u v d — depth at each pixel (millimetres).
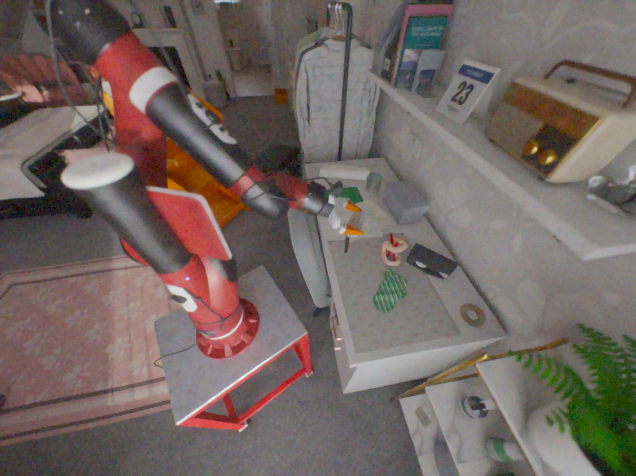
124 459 1069
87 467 1051
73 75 3645
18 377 1288
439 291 836
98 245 1963
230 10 5864
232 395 1239
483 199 789
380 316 771
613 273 484
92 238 2018
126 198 322
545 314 631
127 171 313
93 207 317
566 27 513
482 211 799
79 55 353
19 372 1305
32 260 1852
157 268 430
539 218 417
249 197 476
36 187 1851
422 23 762
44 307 1573
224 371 676
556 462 408
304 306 1589
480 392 818
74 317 1525
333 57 1205
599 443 298
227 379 662
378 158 1499
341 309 788
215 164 434
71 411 1185
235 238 2023
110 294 1641
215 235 400
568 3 505
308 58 1192
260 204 490
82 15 326
